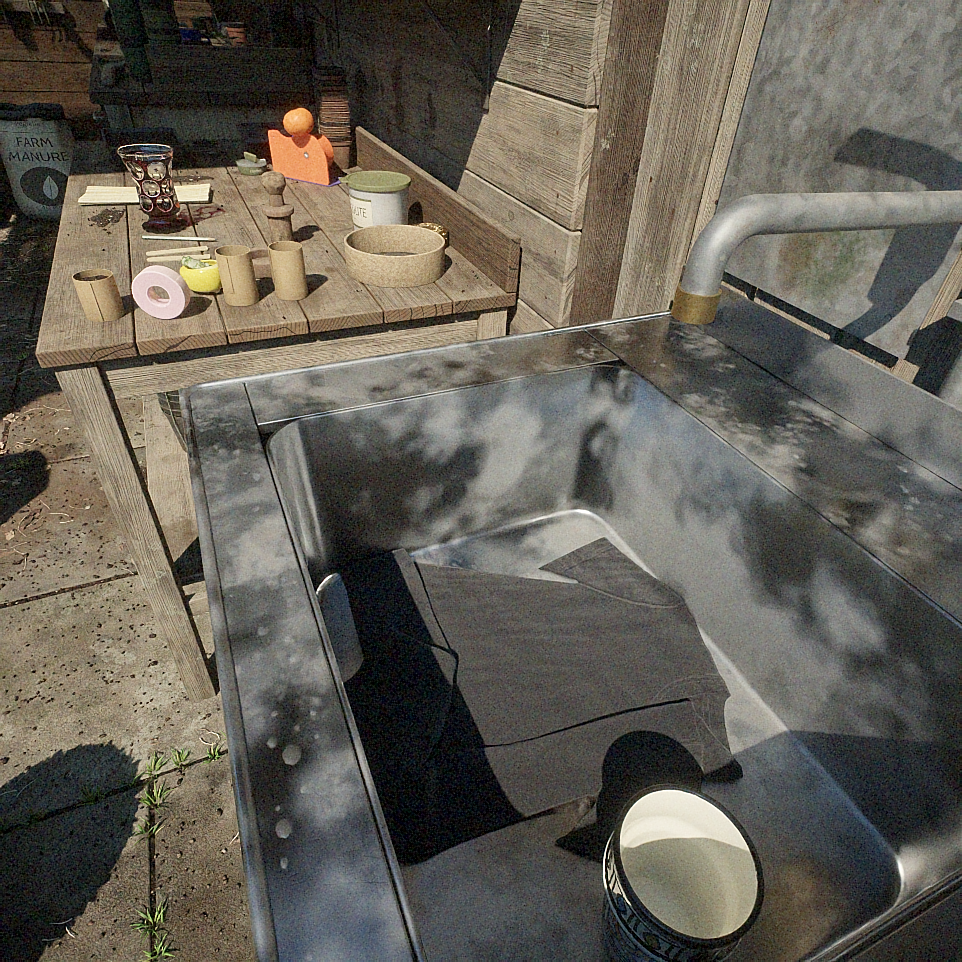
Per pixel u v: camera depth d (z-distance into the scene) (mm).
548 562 728
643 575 714
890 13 544
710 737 561
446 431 659
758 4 664
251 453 540
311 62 1966
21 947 997
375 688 563
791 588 543
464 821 496
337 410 601
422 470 673
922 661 451
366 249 1153
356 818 310
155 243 1164
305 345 984
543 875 473
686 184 804
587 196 882
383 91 1485
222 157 1709
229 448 544
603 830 496
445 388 641
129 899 1049
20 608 1501
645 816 418
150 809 1164
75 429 2077
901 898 471
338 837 303
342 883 288
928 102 531
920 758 466
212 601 407
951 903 296
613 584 701
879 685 485
